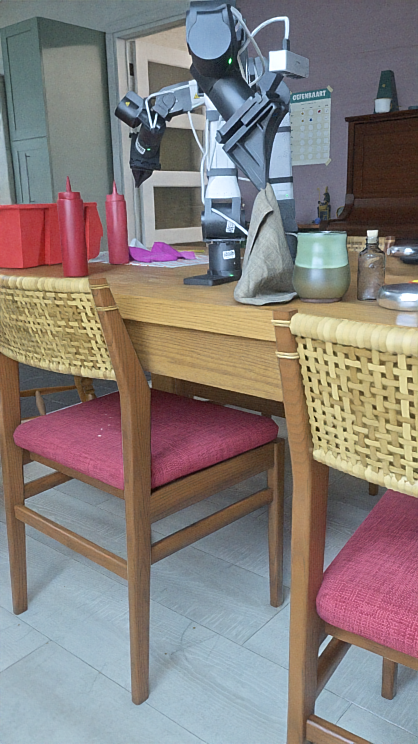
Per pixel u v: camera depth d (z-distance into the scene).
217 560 1.666
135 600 1.138
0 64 5.640
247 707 1.178
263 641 1.354
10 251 1.579
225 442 1.255
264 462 1.339
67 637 1.384
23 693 1.227
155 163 1.605
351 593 0.751
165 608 1.474
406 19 3.373
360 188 3.341
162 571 1.623
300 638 0.768
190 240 5.567
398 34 3.416
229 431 1.287
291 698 0.795
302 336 0.631
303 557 0.741
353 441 0.646
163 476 1.149
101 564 1.212
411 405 0.585
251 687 1.226
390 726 1.126
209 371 0.999
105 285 0.972
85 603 1.501
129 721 1.153
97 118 4.818
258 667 1.278
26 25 4.388
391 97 3.281
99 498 2.040
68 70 4.559
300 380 0.663
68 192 1.325
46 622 1.436
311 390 0.686
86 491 2.092
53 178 4.597
